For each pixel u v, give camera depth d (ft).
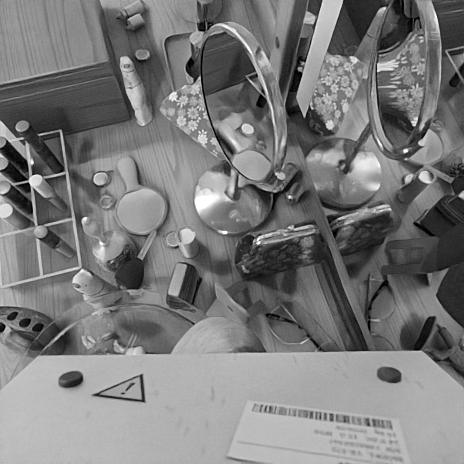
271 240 1.504
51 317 1.688
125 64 1.692
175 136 2.012
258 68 0.997
